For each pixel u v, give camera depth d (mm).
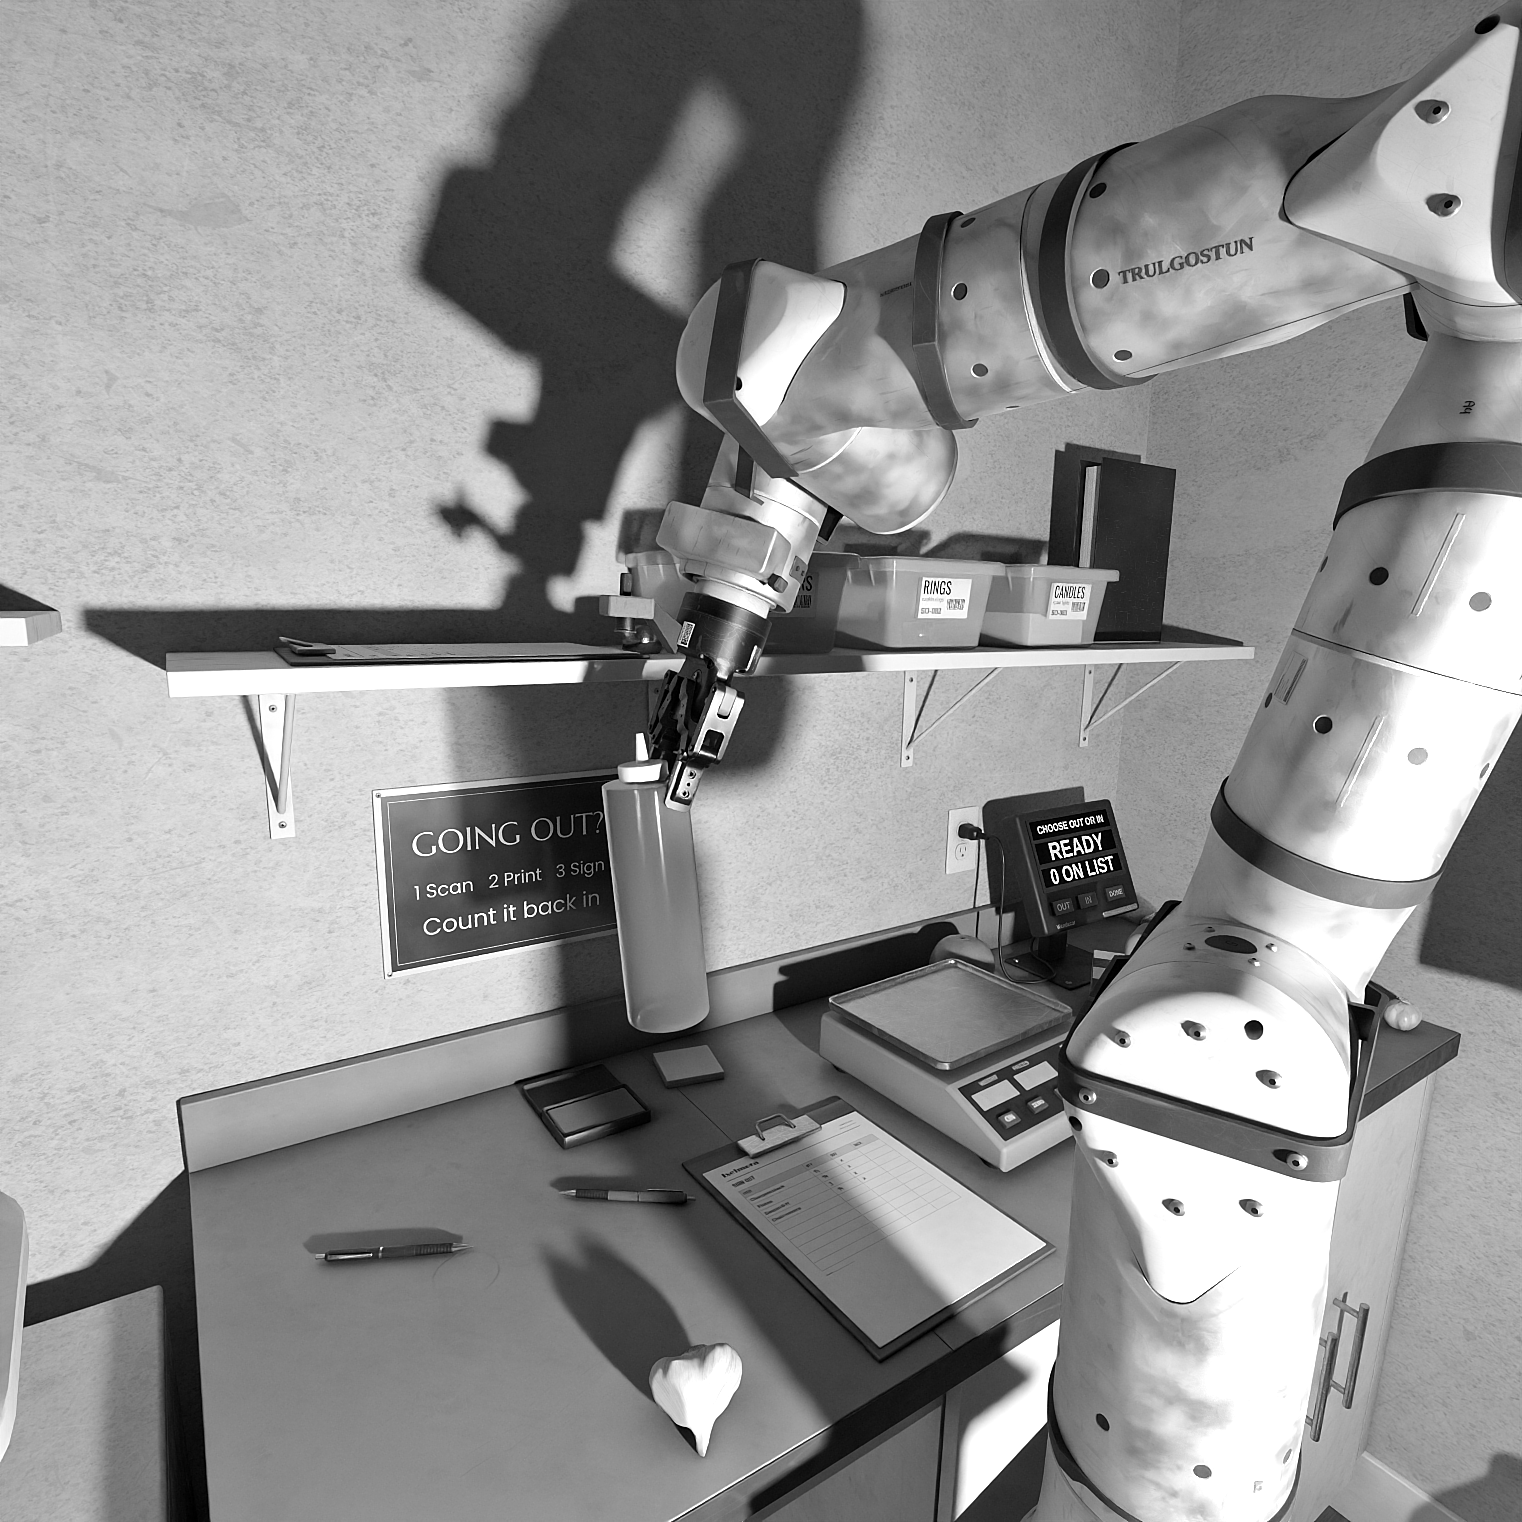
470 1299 785
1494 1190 1297
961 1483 817
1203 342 417
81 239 789
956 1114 1003
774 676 1282
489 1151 999
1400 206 326
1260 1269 401
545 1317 767
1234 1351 412
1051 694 1623
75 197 782
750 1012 1332
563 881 1148
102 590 840
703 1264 834
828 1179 953
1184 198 382
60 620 819
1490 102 306
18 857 837
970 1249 852
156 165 809
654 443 1124
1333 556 427
